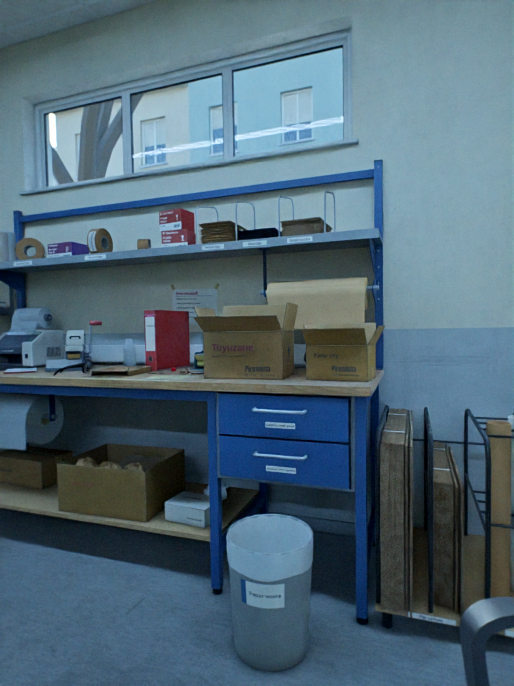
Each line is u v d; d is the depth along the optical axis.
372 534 1.943
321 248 2.272
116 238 2.781
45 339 2.691
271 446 1.715
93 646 1.562
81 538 2.379
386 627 1.631
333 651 1.518
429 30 2.126
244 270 2.503
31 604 1.809
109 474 2.097
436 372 2.187
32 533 2.448
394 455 1.541
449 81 2.107
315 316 2.113
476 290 2.110
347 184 2.289
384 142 2.219
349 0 2.243
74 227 2.887
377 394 2.195
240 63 2.581
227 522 2.038
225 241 2.213
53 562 2.136
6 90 3.025
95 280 2.850
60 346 2.811
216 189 2.537
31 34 2.882
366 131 2.245
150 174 2.654
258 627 1.425
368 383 1.664
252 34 2.423
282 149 2.364
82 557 2.178
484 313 2.103
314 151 2.338
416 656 1.489
